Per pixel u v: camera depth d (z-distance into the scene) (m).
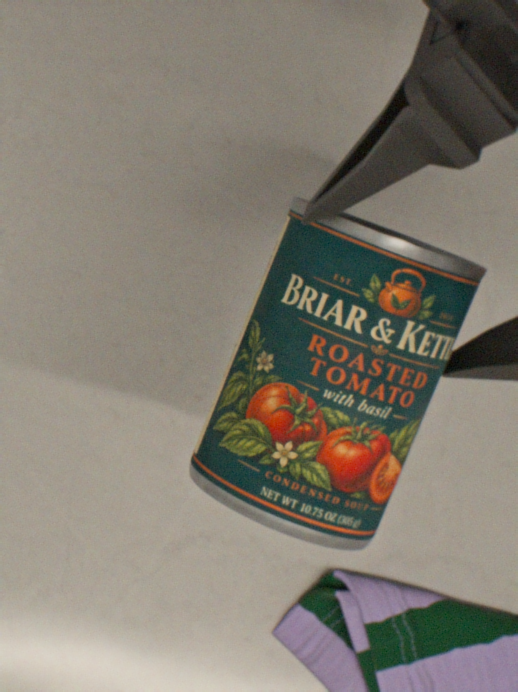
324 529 0.503
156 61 0.720
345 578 0.680
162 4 0.723
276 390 0.502
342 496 0.502
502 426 0.707
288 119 0.720
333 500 0.501
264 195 0.715
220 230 0.711
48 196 0.709
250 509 0.504
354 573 0.695
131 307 0.705
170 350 0.703
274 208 0.714
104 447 0.696
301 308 0.501
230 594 0.691
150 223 0.710
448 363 0.526
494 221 0.719
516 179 0.722
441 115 0.425
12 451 0.694
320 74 0.723
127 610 0.688
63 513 0.691
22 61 0.716
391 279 0.491
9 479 0.692
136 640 0.686
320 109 0.721
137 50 0.720
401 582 0.696
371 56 0.726
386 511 0.700
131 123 0.715
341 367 0.495
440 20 0.435
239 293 0.708
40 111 0.714
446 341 0.506
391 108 0.483
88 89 0.716
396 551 0.698
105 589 0.688
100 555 0.690
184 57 0.721
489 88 0.423
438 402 0.707
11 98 0.714
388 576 0.696
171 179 0.713
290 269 0.507
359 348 0.494
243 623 0.690
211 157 0.715
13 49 0.717
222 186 0.714
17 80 0.715
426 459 0.704
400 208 0.717
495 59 0.428
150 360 0.702
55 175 0.710
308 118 0.720
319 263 0.499
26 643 0.684
